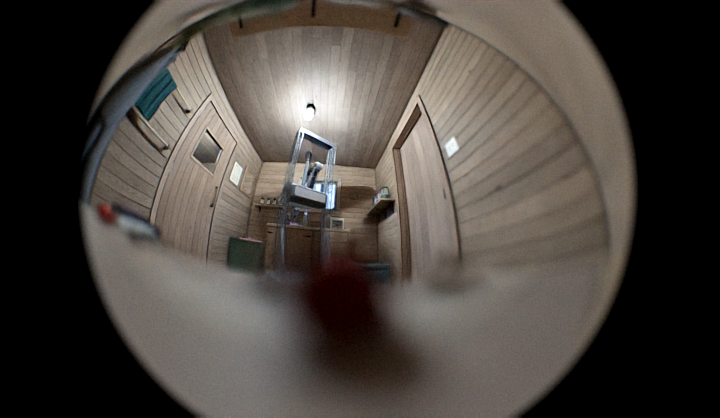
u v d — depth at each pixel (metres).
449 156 1.004
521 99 0.383
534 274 0.121
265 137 2.232
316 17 0.554
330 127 2.141
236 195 2.022
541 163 0.342
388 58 1.174
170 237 0.716
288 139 2.335
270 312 0.122
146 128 0.368
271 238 1.918
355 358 0.064
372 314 0.093
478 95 0.663
